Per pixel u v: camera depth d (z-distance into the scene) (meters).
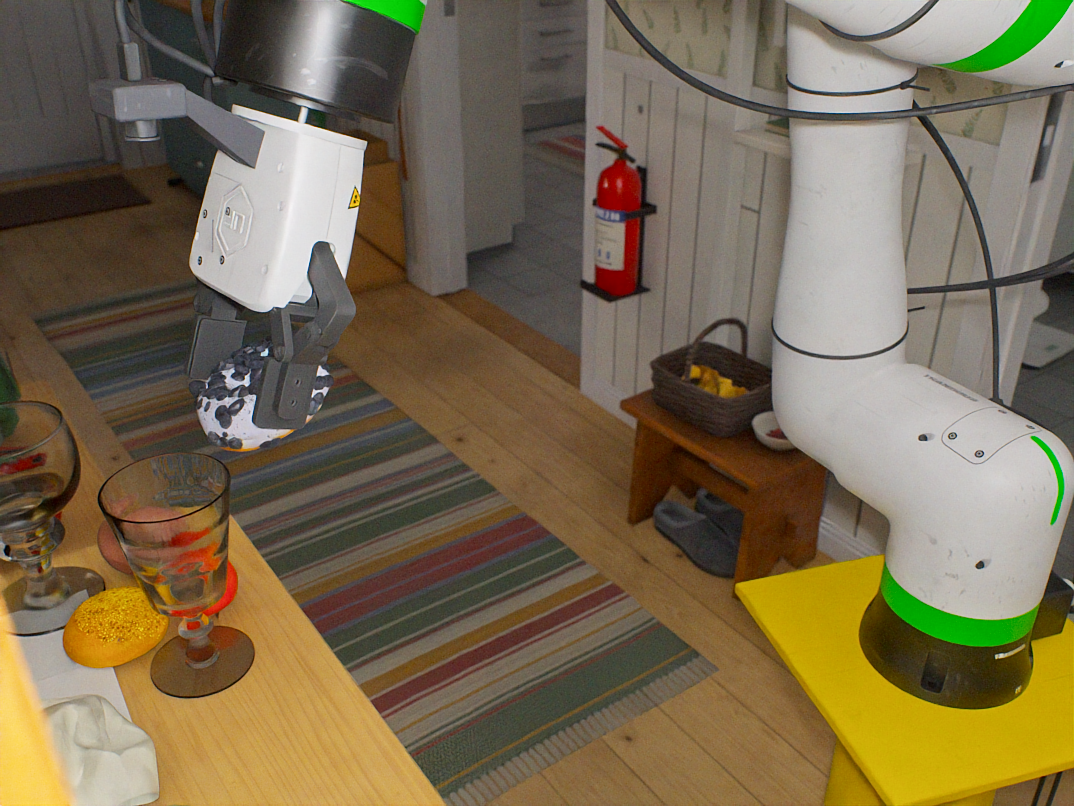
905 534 0.896
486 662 2.025
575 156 5.148
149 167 5.009
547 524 2.435
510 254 3.979
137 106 0.497
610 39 2.465
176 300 3.582
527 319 3.452
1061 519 0.844
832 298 0.911
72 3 4.736
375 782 0.679
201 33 0.539
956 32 0.582
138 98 0.497
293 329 3.373
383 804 0.663
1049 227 1.793
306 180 0.539
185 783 0.678
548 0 5.286
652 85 2.389
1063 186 1.764
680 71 0.678
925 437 0.875
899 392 0.912
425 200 3.463
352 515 2.459
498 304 3.561
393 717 1.900
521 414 2.892
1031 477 0.815
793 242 0.922
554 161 5.088
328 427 2.820
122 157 4.968
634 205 2.464
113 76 4.775
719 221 2.275
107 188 4.676
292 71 0.524
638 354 2.733
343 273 0.570
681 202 2.421
